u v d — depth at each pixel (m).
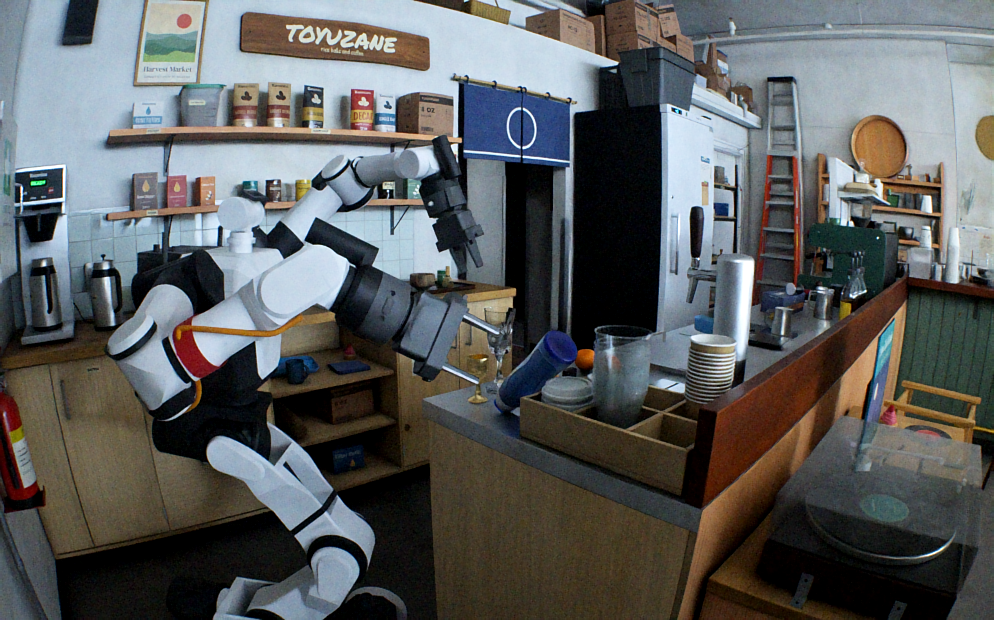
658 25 4.312
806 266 5.787
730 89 5.928
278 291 0.631
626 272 3.736
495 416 1.111
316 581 1.134
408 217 3.092
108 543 1.637
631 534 0.820
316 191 1.313
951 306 2.568
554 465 0.932
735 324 1.002
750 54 5.848
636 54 3.519
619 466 0.847
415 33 2.920
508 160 3.475
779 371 0.870
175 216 2.224
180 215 2.240
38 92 1.646
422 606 1.741
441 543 1.231
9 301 1.639
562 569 0.943
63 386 1.477
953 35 3.153
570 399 0.946
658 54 3.418
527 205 5.016
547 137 3.681
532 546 0.997
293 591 1.182
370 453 2.735
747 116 5.598
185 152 2.207
